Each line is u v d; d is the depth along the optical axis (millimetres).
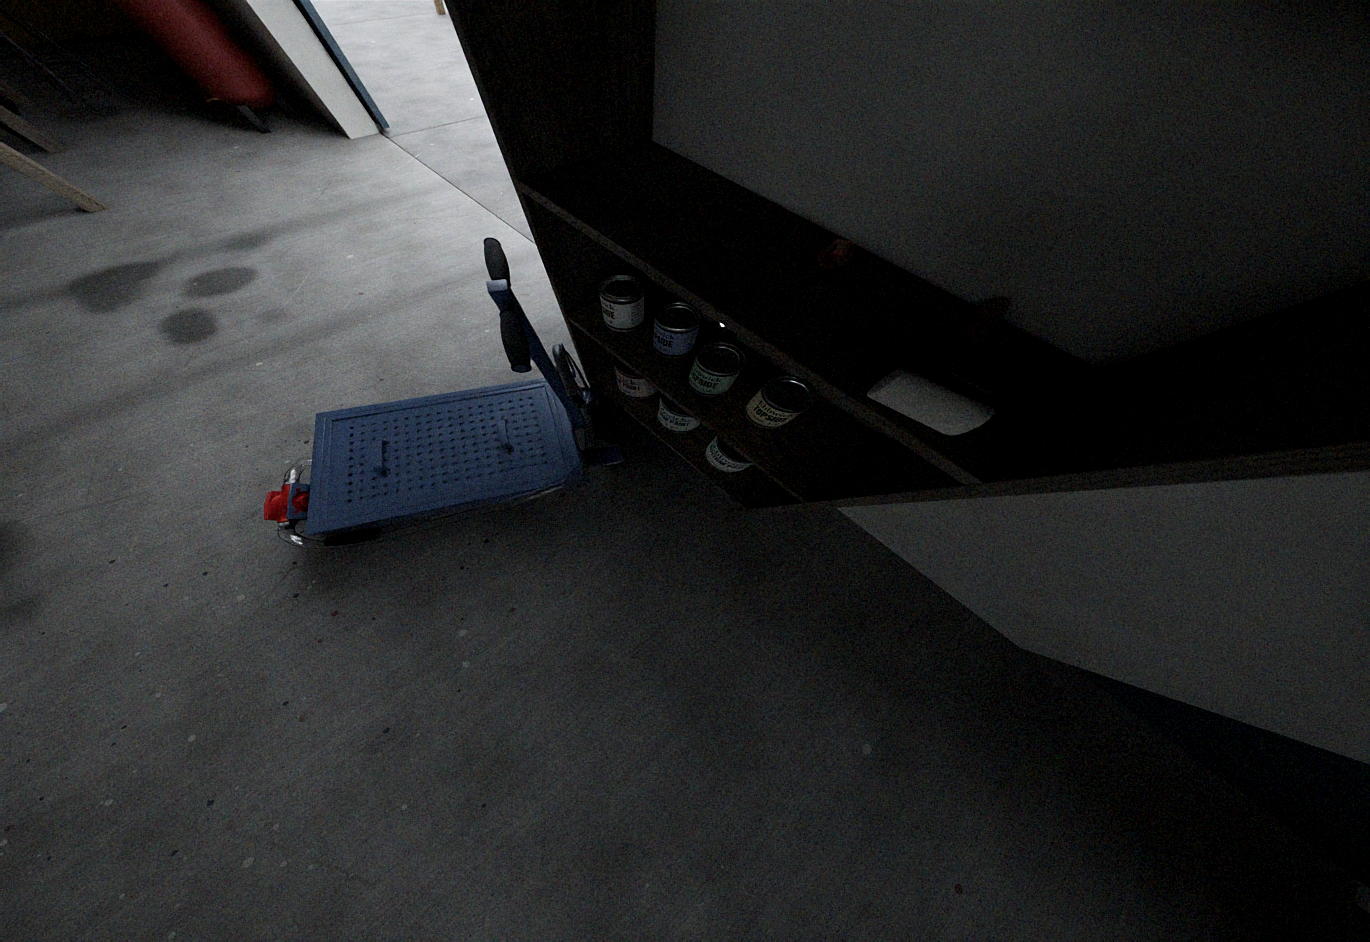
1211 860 784
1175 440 212
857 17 313
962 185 347
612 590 980
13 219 1563
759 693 887
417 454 960
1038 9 250
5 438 1098
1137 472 214
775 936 702
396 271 1527
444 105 2251
